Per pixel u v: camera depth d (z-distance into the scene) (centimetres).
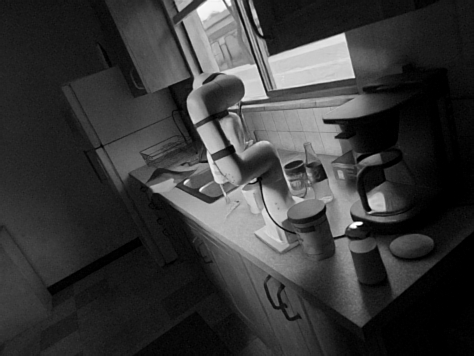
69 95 253.1
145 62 226.8
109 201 352.2
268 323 145.2
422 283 73.6
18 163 311.7
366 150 84.9
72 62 318.0
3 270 281.9
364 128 81.0
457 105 95.4
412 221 85.7
